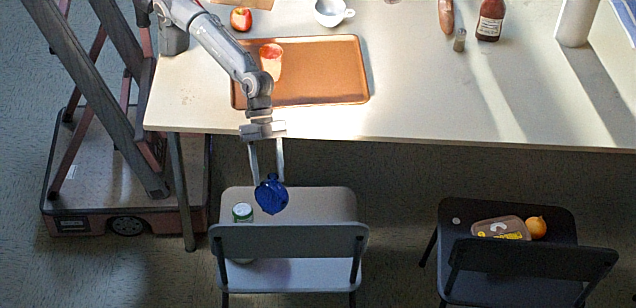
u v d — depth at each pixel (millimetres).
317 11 2872
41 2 2370
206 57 2745
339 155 3462
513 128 2566
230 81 2646
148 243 3159
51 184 3006
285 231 2249
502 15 2734
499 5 2709
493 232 2556
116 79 3726
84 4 4056
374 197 3323
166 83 2663
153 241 3166
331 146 3494
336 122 2568
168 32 2649
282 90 2647
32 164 3398
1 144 3465
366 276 3084
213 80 2676
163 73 2692
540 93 2667
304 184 3359
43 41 3878
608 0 2974
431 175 3403
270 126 2388
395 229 3224
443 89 2670
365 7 2926
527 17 2908
